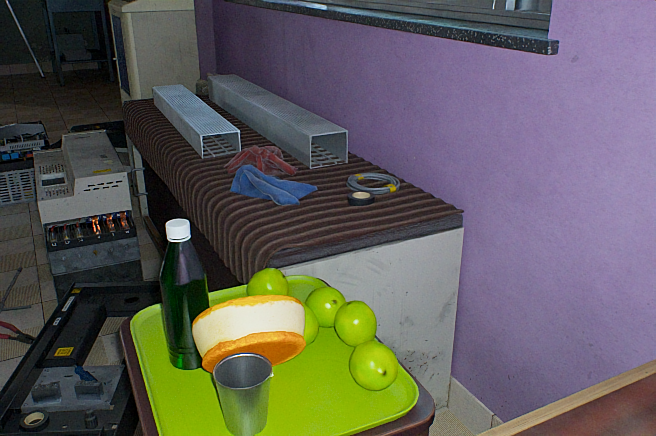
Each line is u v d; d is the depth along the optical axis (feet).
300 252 3.840
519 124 3.806
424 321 4.601
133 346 3.075
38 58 20.795
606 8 3.108
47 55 20.889
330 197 4.564
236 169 5.148
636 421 2.557
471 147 4.263
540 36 3.568
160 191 7.364
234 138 5.732
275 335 2.513
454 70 4.278
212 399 2.681
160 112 7.208
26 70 20.738
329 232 3.999
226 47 8.751
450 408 5.073
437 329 4.700
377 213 4.284
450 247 4.452
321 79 6.187
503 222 4.105
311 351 3.009
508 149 3.935
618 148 3.194
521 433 2.495
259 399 2.392
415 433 2.573
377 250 4.140
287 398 2.685
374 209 4.369
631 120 3.096
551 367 3.942
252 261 3.874
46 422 4.594
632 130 3.101
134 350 3.044
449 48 4.284
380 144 5.370
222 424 2.535
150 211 8.351
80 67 21.480
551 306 3.842
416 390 2.683
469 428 4.873
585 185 3.431
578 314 3.652
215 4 8.849
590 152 3.359
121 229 6.710
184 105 6.525
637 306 3.265
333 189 4.723
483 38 3.840
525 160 3.816
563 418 2.576
